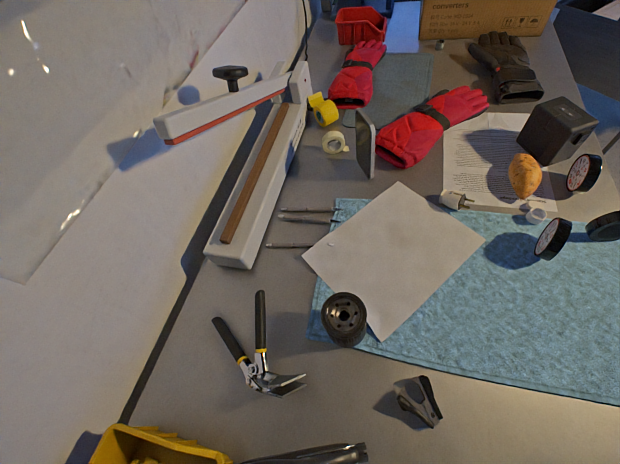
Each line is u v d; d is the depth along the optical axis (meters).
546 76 0.771
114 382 0.457
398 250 0.547
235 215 0.551
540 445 0.377
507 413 0.399
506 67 0.730
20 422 0.338
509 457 0.375
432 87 0.806
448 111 0.687
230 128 0.688
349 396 0.434
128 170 0.436
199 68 0.560
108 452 0.385
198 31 0.545
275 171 0.622
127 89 0.419
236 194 0.599
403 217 0.585
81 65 0.356
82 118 0.364
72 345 0.386
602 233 0.484
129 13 0.408
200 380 0.472
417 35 0.965
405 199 0.609
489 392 0.415
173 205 0.536
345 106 0.795
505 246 0.525
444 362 0.438
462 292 0.491
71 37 0.342
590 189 0.571
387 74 0.861
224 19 0.617
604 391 0.396
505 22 0.860
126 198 0.439
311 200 0.644
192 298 0.553
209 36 0.577
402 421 0.409
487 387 0.418
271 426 0.426
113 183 0.415
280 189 0.655
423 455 0.387
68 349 0.382
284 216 0.613
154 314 0.523
